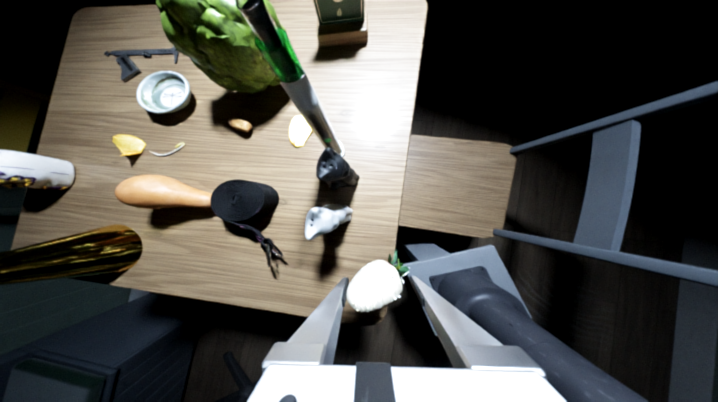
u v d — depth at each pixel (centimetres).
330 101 26.1
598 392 14.6
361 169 24.9
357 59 26.2
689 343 76.5
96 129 30.0
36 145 63.6
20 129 46.4
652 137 87.1
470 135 96.0
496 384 5.1
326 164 14.4
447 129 97.4
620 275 84.1
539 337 20.5
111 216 28.4
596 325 83.6
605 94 90.6
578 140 90.3
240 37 17.4
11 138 45.5
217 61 19.6
